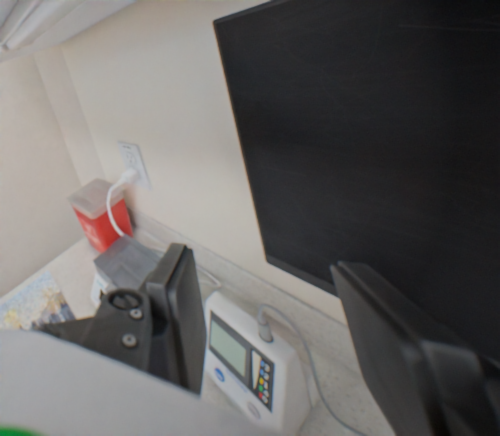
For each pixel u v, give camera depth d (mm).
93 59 533
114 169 646
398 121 159
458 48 131
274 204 251
